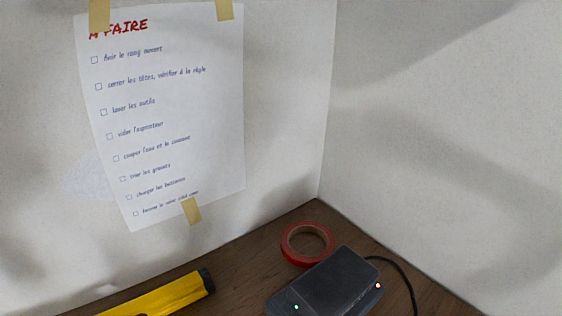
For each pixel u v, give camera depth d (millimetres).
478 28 208
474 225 283
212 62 282
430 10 249
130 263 315
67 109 188
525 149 201
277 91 371
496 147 236
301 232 473
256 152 398
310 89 416
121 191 268
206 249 415
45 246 207
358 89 397
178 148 302
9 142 147
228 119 334
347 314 274
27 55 134
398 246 418
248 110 352
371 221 461
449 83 268
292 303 274
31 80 147
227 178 378
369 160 425
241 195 417
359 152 439
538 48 153
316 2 339
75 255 244
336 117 459
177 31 236
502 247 246
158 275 357
